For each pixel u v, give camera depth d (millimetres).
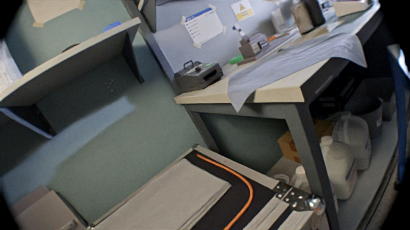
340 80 1431
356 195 773
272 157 1307
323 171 437
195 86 752
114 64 817
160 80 916
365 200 725
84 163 788
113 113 831
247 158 1202
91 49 534
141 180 907
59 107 730
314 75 326
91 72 777
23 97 528
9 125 643
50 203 700
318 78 332
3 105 452
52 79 565
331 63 352
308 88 319
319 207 345
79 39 744
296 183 705
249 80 494
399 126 620
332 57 353
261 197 445
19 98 509
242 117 1161
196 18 938
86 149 789
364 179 813
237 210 447
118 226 597
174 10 884
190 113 921
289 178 1089
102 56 683
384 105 981
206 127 965
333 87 1368
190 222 472
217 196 511
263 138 1254
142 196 675
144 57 874
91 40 504
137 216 601
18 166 665
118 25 568
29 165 686
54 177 734
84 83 768
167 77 884
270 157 1297
